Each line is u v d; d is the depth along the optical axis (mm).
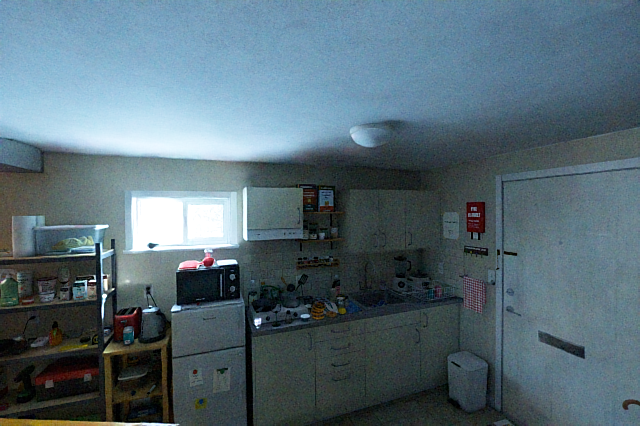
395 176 3274
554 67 939
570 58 881
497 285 2477
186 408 1963
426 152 2346
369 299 3018
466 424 2338
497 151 2326
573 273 1953
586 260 1881
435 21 706
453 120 1503
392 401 2641
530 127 1641
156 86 1056
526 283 2253
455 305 2851
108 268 2292
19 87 1038
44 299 1898
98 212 2265
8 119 1388
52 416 2163
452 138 1887
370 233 2791
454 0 634
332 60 889
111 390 1924
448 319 2820
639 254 1639
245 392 2108
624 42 793
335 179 3005
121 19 683
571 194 1959
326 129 1651
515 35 764
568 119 1494
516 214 2325
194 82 1028
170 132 1671
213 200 2645
